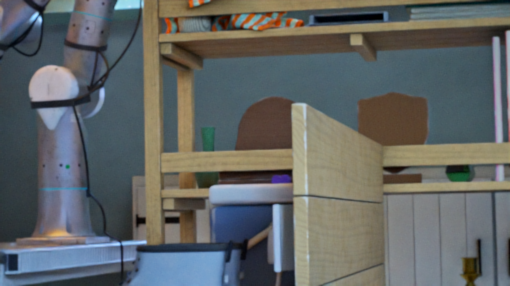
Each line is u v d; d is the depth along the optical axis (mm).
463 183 2469
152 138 2602
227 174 2618
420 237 4838
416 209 4847
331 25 2566
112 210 5345
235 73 4511
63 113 3119
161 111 2620
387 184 2499
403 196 4859
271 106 2602
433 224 4830
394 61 4375
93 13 3191
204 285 1701
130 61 4511
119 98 4696
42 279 2755
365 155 2212
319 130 1687
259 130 2606
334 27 2538
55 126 3120
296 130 1577
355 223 2041
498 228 4780
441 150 2483
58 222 3101
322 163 1704
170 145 4914
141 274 1713
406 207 4855
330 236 1757
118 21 4338
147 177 2600
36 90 3129
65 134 3120
